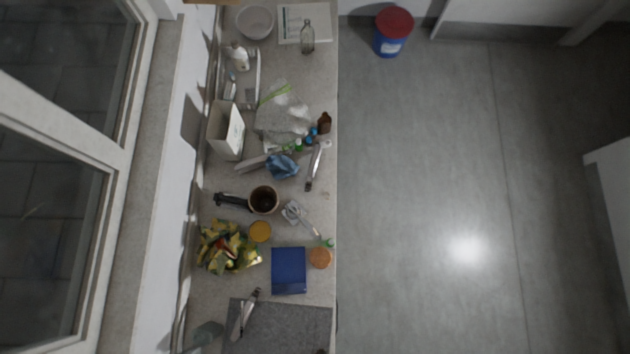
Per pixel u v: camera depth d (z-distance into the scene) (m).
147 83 0.977
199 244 1.225
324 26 1.472
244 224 1.245
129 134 0.890
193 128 1.214
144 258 0.839
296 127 1.277
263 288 1.181
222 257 1.118
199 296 1.175
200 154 1.252
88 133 0.729
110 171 0.834
